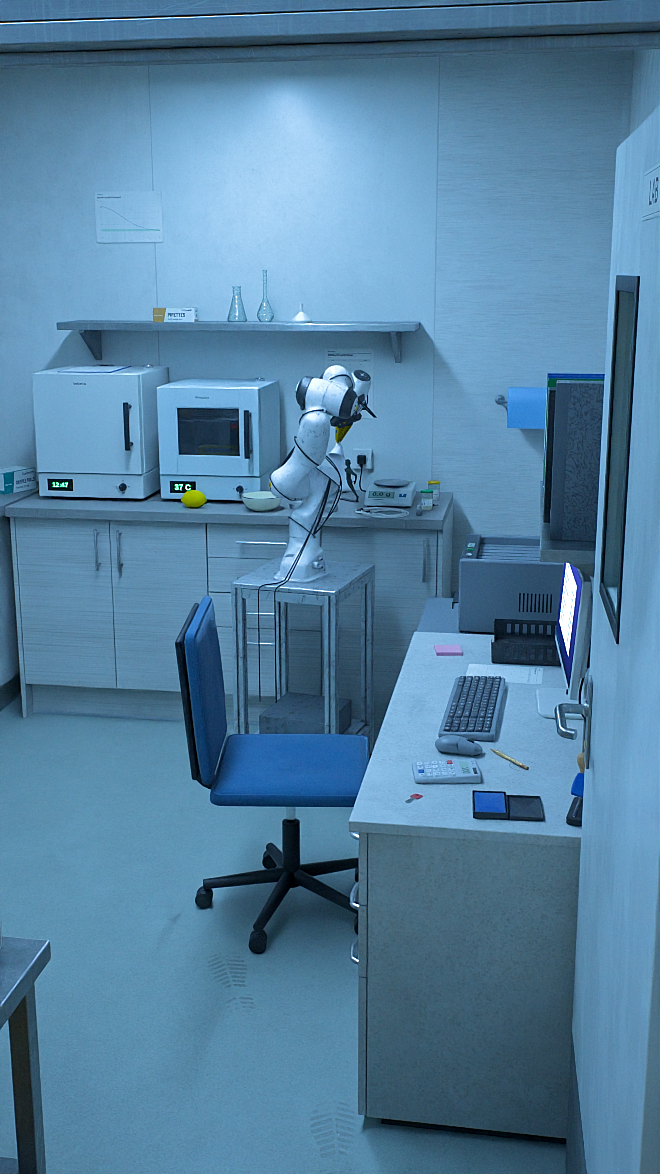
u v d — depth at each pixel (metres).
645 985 1.460
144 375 5.017
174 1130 2.723
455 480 5.331
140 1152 2.656
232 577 4.937
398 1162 2.623
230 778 3.438
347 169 5.098
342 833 4.151
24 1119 2.337
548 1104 2.637
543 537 2.897
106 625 5.077
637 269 1.752
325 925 3.568
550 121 4.927
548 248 5.042
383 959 2.620
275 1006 3.177
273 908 3.492
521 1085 2.637
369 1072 2.691
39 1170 2.368
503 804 2.589
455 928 2.575
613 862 1.836
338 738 3.715
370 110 5.028
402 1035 2.656
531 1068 2.624
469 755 2.888
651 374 1.562
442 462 5.322
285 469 4.339
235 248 5.249
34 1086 2.326
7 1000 2.124
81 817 4.280
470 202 5.049
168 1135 2.707
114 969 3.348
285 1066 2.939
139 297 5.367
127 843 4.084
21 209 5.361
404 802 2.633
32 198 5.342
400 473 5.363
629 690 1.696
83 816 4.288
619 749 1.798
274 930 3.542
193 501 4.914
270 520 4.813
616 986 1.755
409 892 2.573
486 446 5.274
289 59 1.180
